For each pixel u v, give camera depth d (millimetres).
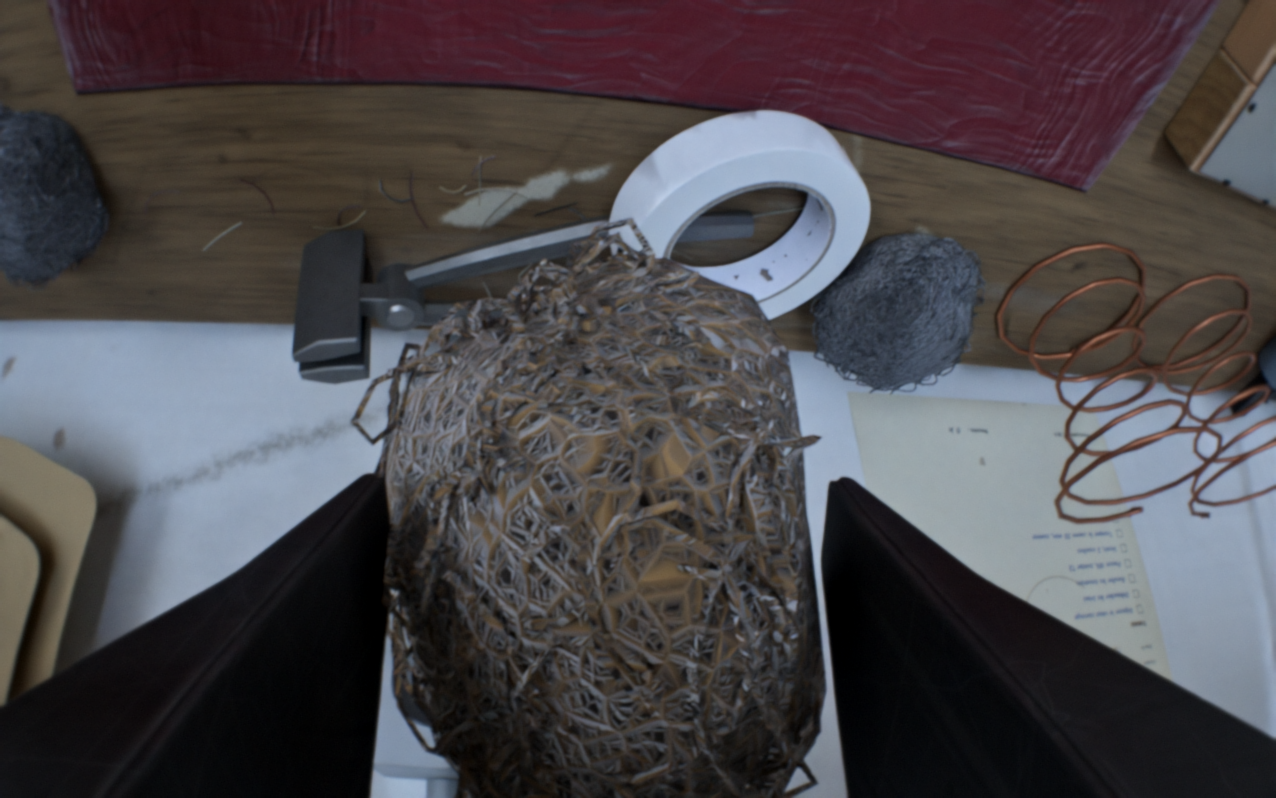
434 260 346
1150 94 291
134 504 357
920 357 385
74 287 360
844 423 464
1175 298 424
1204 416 535
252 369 416
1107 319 442
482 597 78
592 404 77
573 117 311
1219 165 283
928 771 60
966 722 54
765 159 287
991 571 423
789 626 68
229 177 316
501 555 76
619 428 74
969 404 490
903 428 469
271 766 53
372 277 376
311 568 64
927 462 458
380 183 331
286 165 316
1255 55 241
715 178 289
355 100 292
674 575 67
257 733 51
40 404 373
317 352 319
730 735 70
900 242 364
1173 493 483
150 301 380
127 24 230
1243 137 266
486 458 78
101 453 367
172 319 395
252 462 385
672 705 67
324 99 289
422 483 86
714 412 76
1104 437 497
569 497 72
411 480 91
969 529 437
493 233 366
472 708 82
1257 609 439
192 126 288
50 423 369
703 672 67
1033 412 497
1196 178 336
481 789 83
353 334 319
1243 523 481
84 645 309
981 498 450
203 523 361
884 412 473
